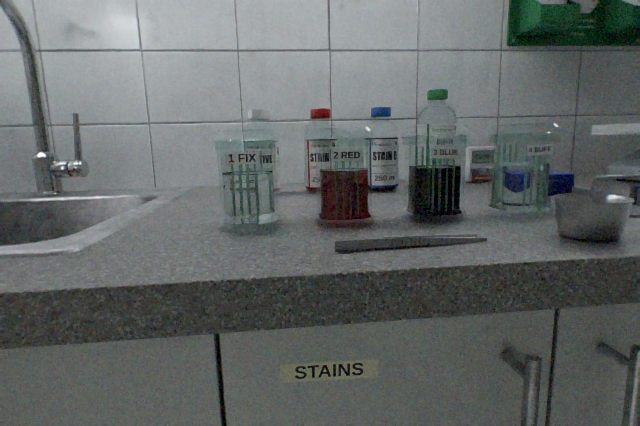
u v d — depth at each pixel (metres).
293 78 0.866
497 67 0.911
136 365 0.317
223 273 0.285
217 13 0.827
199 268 0.298
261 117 0.664
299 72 0.865
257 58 0.851
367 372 0.340
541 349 0.355
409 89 0.898
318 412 0.342
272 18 0.840
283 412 0.338
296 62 0.861
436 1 0.871
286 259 0.316
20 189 0.845
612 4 0.882
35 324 0.263
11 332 0.262
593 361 0.364
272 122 0.878
